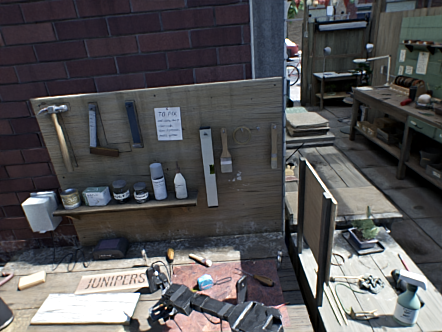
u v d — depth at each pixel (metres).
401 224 2.940
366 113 5.701
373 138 4.381
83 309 1.232
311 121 1.601
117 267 1.469
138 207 1.382
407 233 2.812
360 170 4.053
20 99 1.348
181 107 1.319
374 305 1.199
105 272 1.445
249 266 1.396
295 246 1.558
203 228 1.596
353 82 7.228
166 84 1.323
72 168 1.388
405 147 3.534
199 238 1.619
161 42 1.249
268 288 1.270
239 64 1.294
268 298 1.224
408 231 2.837
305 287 1.446
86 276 1.429
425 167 3.417
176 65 1.288
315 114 1.699
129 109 1.301
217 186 1.488
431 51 3.770
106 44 1.252
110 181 1.473
